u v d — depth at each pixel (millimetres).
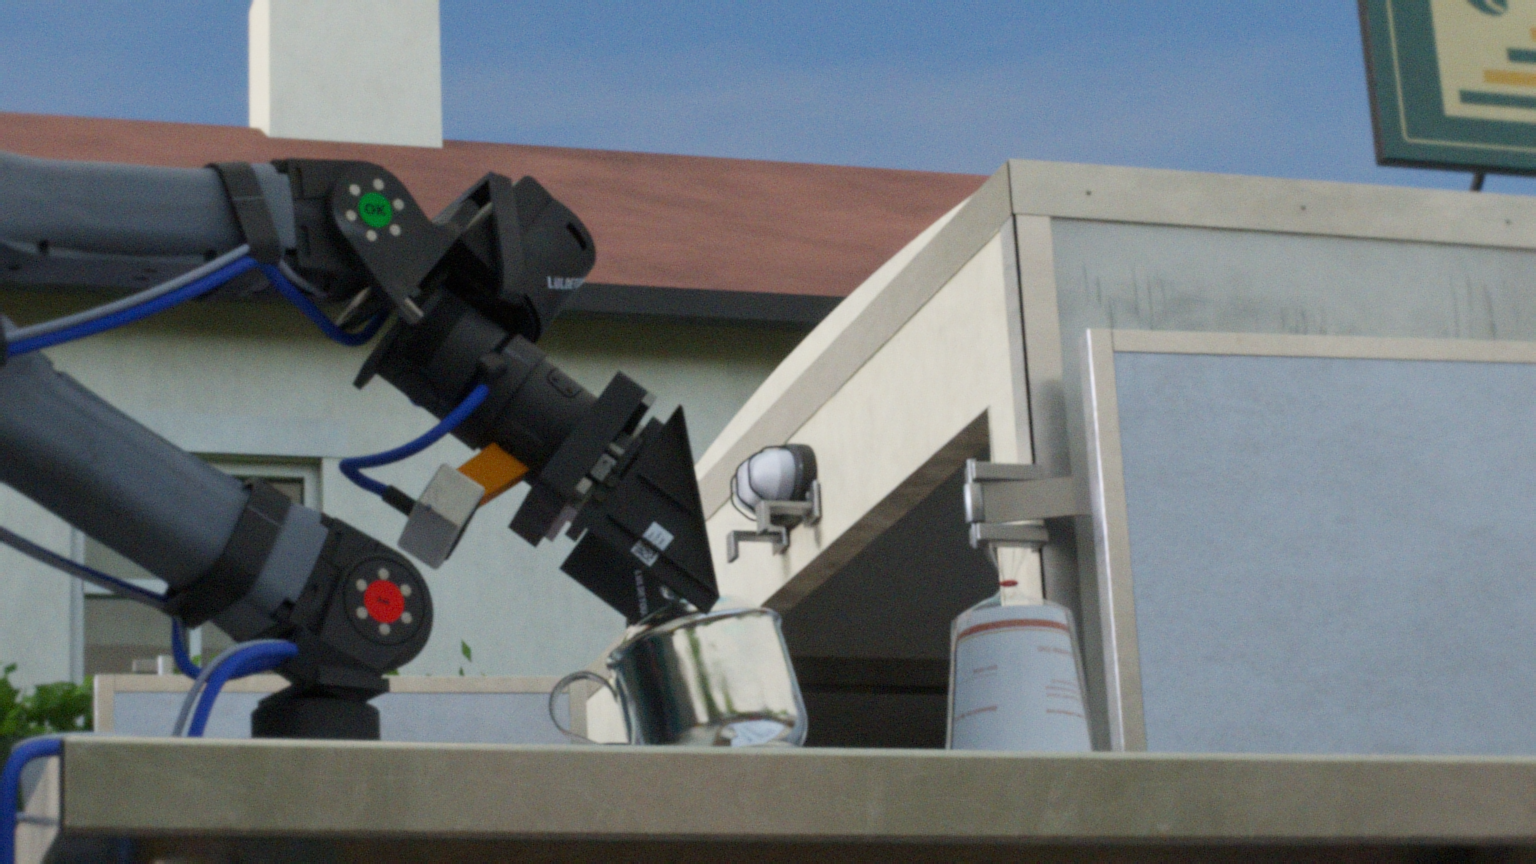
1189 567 4122
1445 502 4226
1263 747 4073
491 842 1348
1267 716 4086
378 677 1618
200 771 1319
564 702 5754
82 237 1614
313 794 1329
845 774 1395
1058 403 4274
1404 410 4252
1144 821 1426
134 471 1591
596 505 1684
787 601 5283
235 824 1316
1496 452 4263
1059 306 4320
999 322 4379
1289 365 4235
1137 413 4169
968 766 1411
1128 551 4110
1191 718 4064
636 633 1698
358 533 1646
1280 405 4216
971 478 4181
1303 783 1453
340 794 1332
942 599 5846
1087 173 4384
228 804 1318
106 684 5605
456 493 1671
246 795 1321
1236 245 4423
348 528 1643
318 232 1681
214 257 1656
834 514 4979
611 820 1360
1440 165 4604
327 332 1709
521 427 1708
